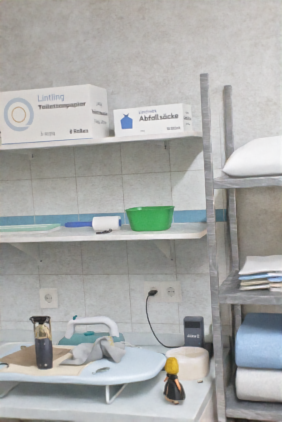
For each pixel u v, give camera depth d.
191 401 1.961
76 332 2.642
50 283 2.670
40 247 2.659
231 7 2.325
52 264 2.657
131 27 2.445
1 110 2.360
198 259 2.461
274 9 2.281
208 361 2.180
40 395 2.095
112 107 2.505
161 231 2.253
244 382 2.046
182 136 2.118
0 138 2.478
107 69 2.493
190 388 2.066
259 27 2.303
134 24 2.440
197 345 2.343
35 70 2.587
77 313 2.647
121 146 2.504
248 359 2.030
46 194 2.628
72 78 2.542
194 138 2.411
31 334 2.708
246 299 1.972
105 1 2.465
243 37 2.323
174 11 2.389
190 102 2.408
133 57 2.456
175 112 2.224
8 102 2.349
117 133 2.307
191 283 2.481
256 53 2.316
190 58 2.390
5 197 2.687
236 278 2.238
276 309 2.399
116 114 2.300
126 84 2.477
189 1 2.368
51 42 2.552
